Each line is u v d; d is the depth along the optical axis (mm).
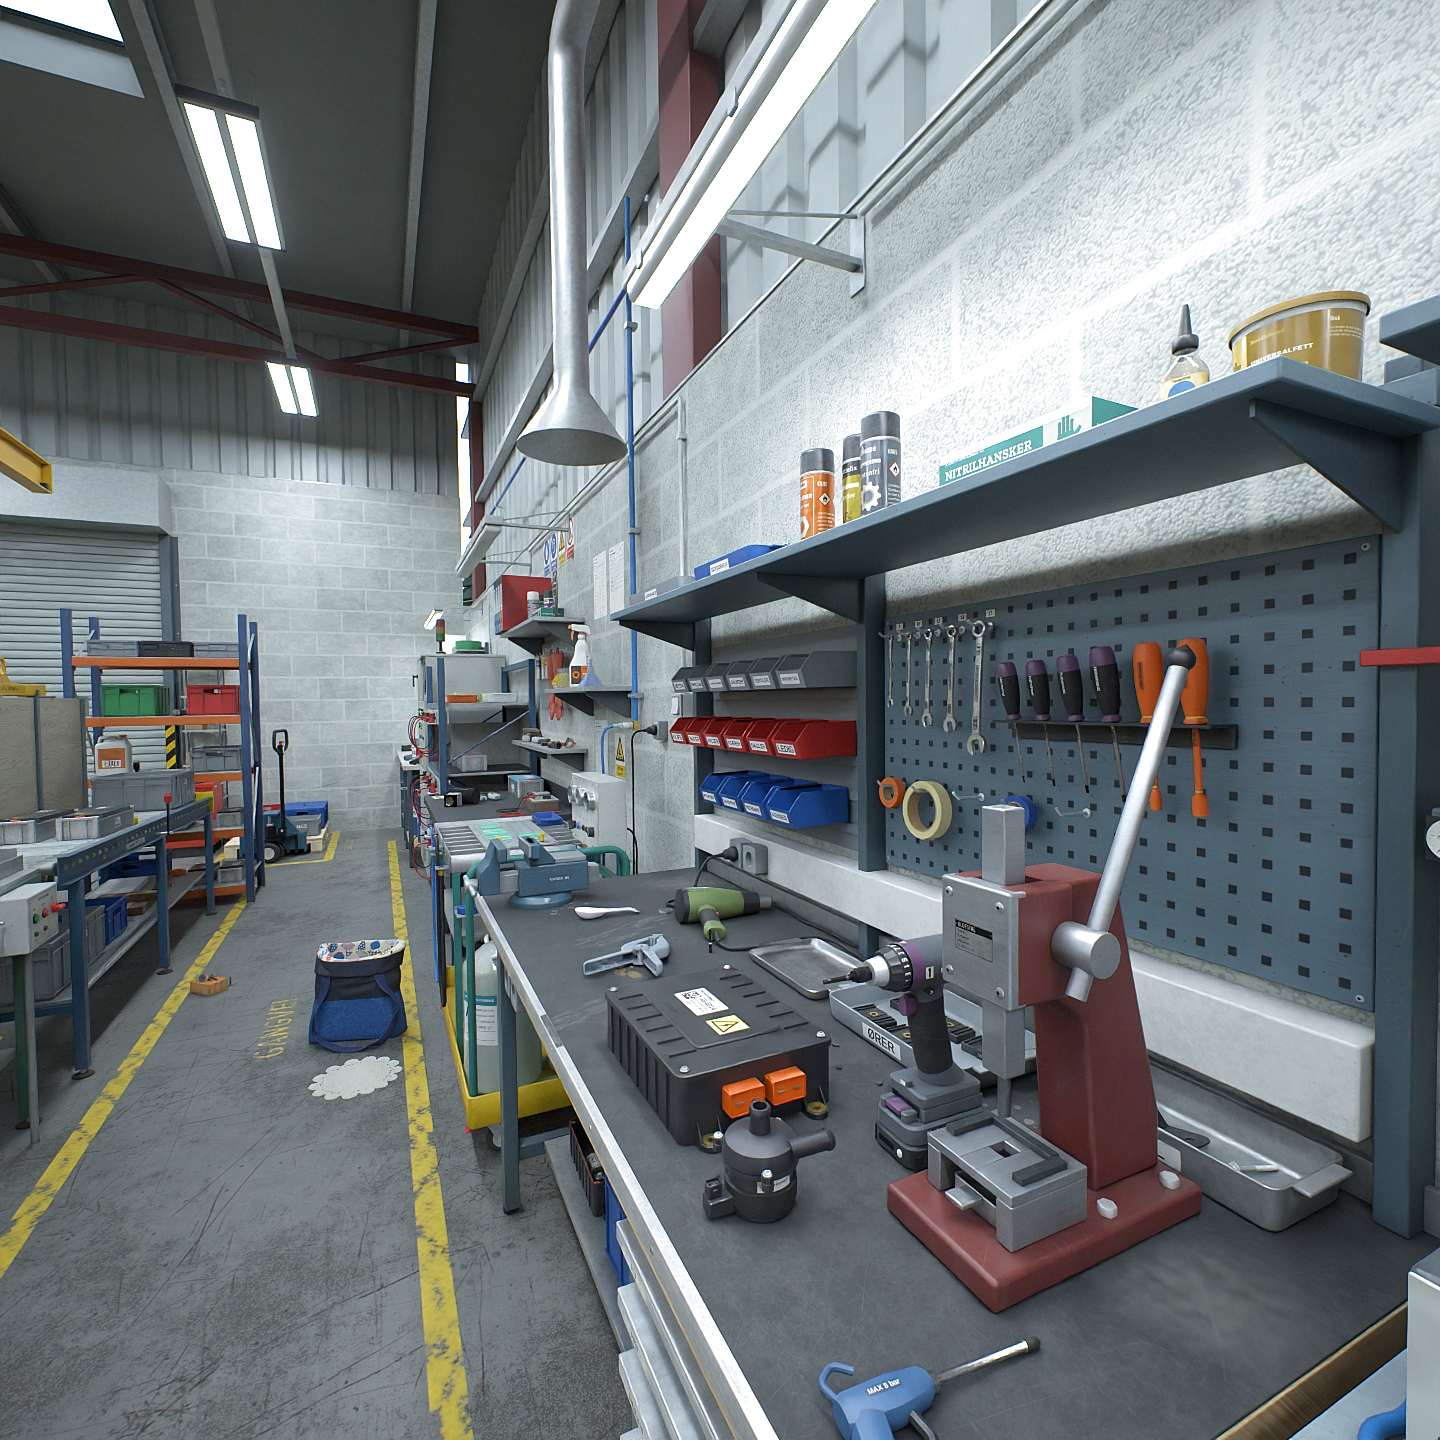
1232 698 879
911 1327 620
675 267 1416
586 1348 1618
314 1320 1700
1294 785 822
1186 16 933
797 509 1815
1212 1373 575
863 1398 533
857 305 1573
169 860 5449
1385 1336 625
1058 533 1125
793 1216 755
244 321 6843
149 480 7039
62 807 4478
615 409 3516
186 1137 2429
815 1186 802
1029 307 1164
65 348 7236
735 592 1647
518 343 5826
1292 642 820
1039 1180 683
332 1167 2262
